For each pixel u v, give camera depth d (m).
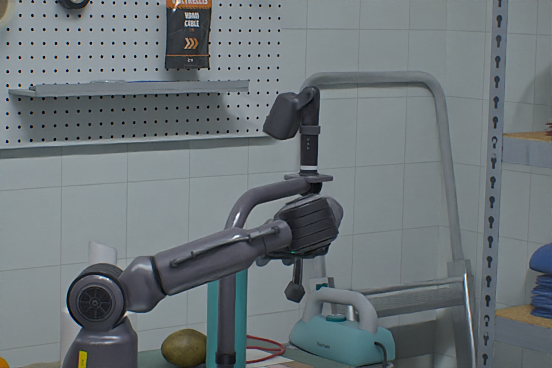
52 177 2.926
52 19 2.862
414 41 3.495
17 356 2.918
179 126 3.074
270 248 2.115
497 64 2.902
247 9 3.151
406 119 3.505
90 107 2.936
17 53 2.822
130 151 3.034
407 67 3.490
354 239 3.442
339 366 2.931
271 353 3.010
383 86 3.449
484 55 3.472
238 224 2.256
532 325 2.874
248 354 2.996
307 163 2.488
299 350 3.122
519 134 2.938
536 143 2.843
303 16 3.279
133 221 3.056
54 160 2.925
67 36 2.886
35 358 2.944
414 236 3.561
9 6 2.732
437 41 3.542
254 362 2.924
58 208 2.942
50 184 2.925
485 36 3.466
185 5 2.962
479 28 3.479
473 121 3.509
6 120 2.822
